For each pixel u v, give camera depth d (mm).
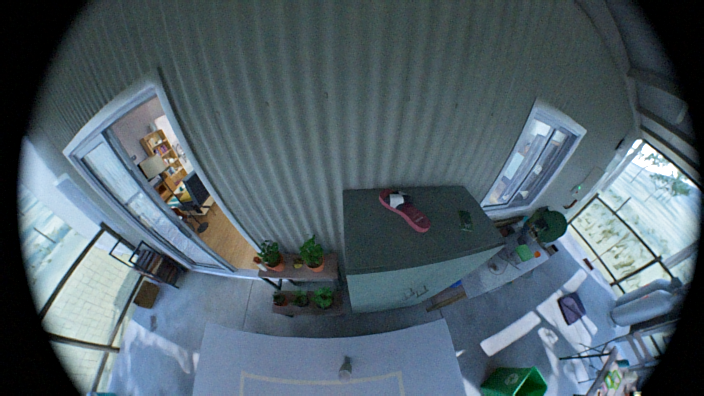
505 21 249
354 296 695
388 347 712
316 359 645
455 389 460
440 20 295
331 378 565
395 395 487
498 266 949
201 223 2211
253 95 413
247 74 360
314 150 615
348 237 554
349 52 377
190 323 1014
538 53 290
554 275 1412
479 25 281
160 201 728
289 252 1193
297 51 353
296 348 682
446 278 694
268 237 1016
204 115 420
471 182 828
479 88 451
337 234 1040
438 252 503
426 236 557
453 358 609
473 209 664
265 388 460
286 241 1047
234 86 375
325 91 462
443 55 372
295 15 272
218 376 430
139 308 830
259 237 1009
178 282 1338
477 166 724
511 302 1318
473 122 550
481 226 584
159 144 2390
